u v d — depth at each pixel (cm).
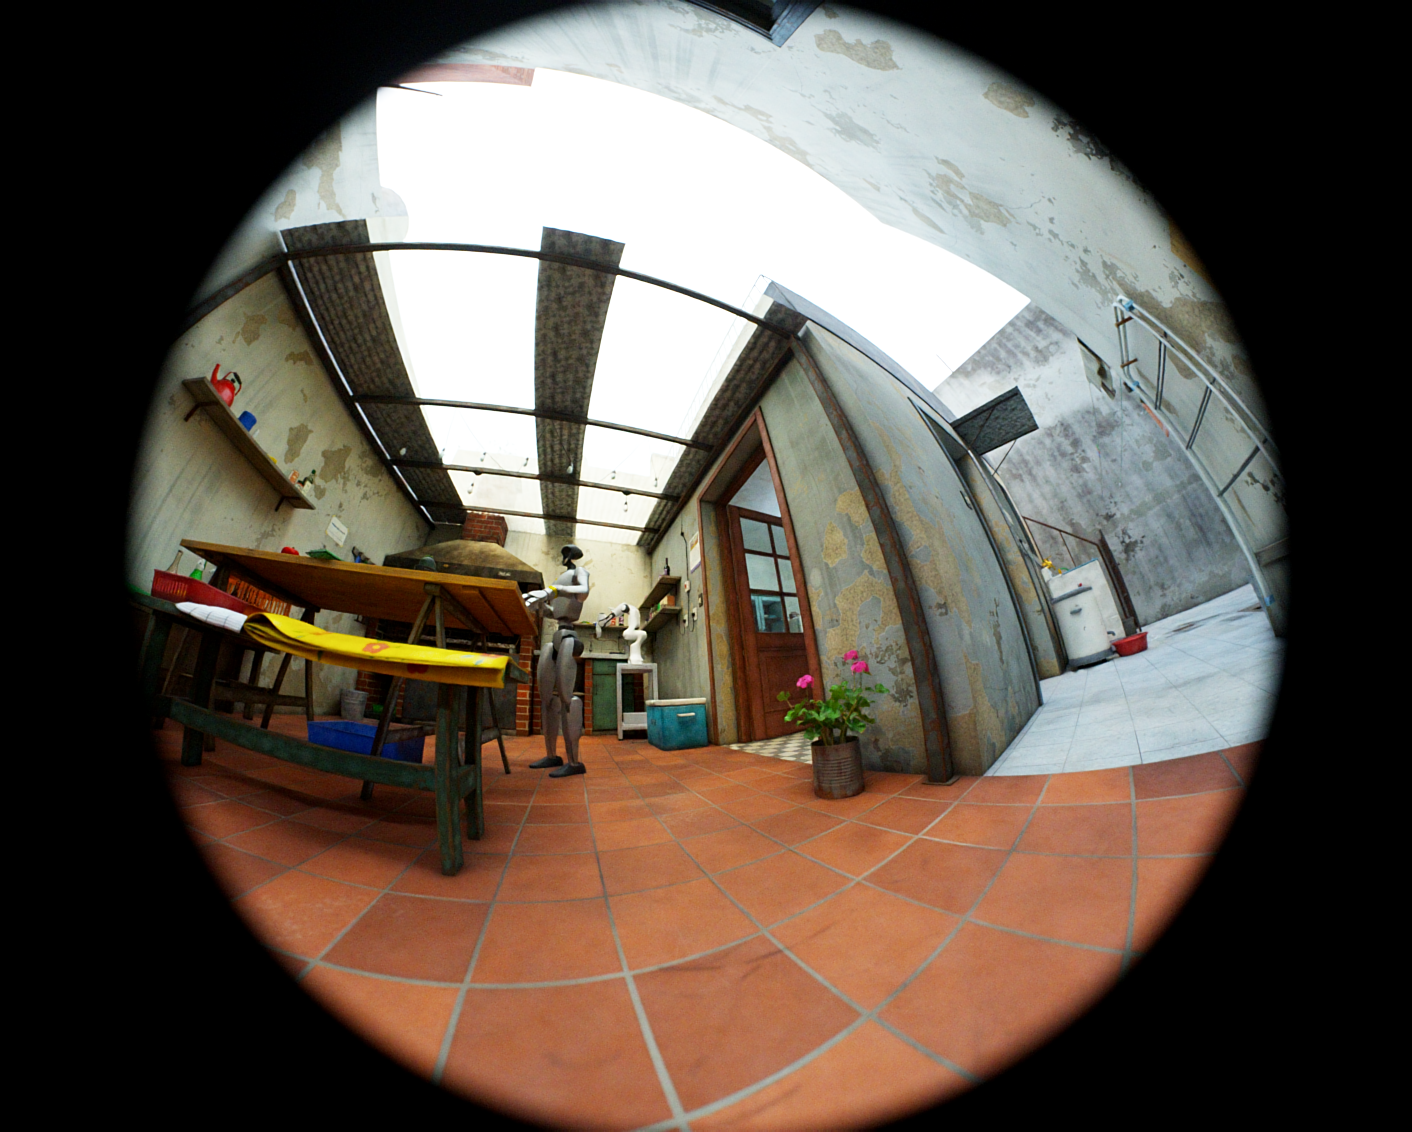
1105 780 26.6
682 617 307.9
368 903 15.7
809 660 135.3
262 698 46.5
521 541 388.1
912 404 183.3
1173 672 42.9
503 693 248.9
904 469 106.7
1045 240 41.8
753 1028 11.2
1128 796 18.7
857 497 119.9
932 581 86.3
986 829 34.8
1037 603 167.6
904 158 57.8
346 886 16.1
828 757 81.4
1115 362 56.6
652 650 406.8
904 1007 9.6
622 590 423.9
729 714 219.6
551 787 99.1
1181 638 64.6
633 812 79.2
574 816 72.3
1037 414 290.7
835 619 125.9
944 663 78.4
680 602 318.1
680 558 332.9
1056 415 263.1
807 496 150.8
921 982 11.7
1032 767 48.9
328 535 145.5
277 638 26.6
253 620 24.6
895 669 95.0
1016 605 118.1
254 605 65.7
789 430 168.5
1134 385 48.3
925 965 13.7
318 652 31.9
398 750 77.1
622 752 190.4
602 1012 12.6
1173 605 128.5
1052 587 177.6
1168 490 132.3
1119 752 30.9
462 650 244.5
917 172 62.7
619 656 326.7
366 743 69.7
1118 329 37.8
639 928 27.8
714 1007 14.2
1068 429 249.8
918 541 92.3
